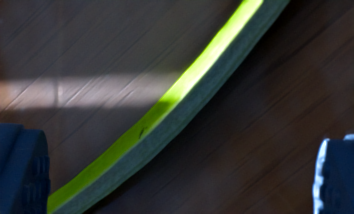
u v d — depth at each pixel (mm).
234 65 152
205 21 162
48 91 174
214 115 160
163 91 164
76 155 171
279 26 156
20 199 106
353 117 150
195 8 162
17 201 104
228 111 159
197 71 154
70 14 173
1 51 179
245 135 157
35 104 175
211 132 160
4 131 119
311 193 152
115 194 167
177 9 164
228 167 158
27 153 114
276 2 149
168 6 165
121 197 166
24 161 111
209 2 161
